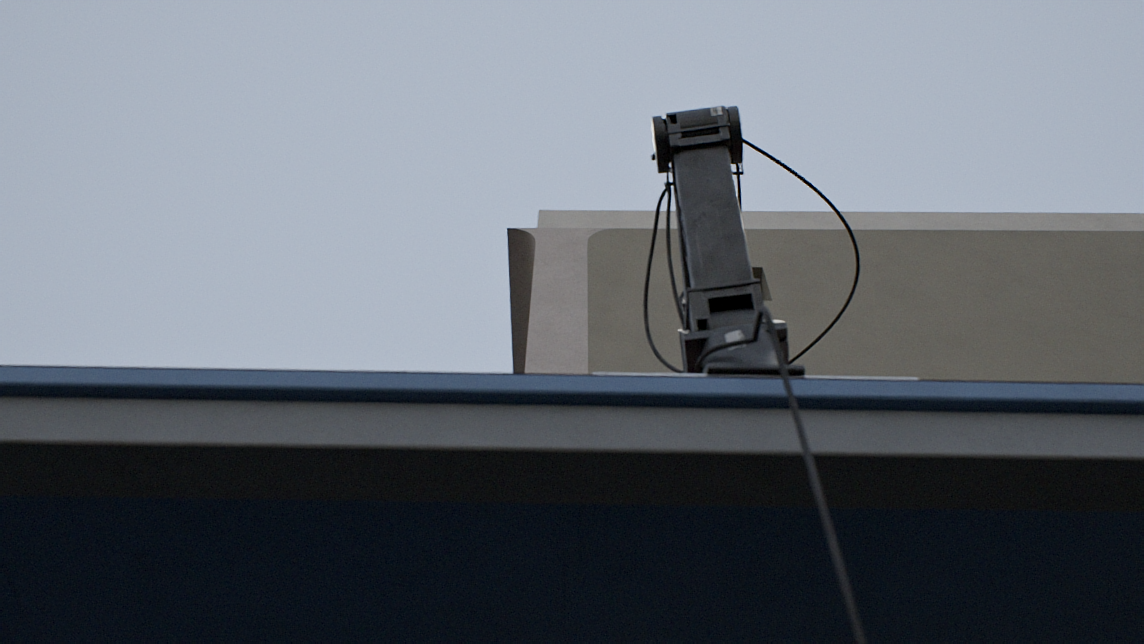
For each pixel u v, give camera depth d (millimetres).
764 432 652
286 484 649
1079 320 2582
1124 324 2567
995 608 781
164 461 638
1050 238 2958
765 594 772
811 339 2500
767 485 650
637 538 740
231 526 732
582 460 639
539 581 764
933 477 647
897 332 2529
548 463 640
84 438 633
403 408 665
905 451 639
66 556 748
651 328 2537
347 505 722
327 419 654
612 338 2498
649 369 2388
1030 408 676
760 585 767
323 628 791
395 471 643
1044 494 655
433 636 797
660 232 2974
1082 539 741
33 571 757
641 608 780
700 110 983
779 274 2770
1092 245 2924
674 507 723
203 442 632
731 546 744
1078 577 763
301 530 735
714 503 659
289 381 671
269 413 658
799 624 790
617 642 801
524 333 3182
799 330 2534
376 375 679
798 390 675
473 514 727
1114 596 774
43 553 747
